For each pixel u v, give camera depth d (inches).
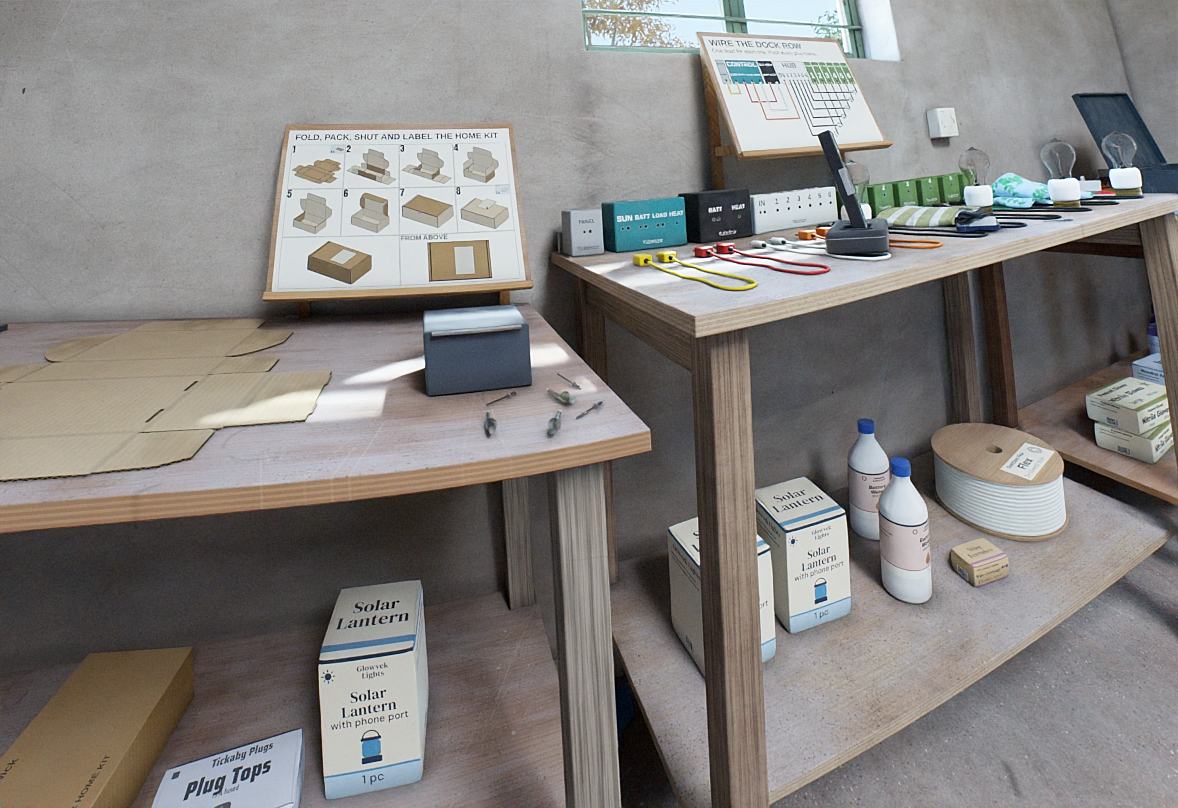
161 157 33.72
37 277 29.61
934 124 53.34
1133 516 30.92
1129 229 33.04
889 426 45.00
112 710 19.95
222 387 19.92
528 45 43.25
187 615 27.64
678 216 38.49
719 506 17.86
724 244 31.94
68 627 25.60
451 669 25.87
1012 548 30.47
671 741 21.16
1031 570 28.29
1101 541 29.37
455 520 33.66
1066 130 62.49
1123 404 38.78
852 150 42.56
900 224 33.85
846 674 23.62
